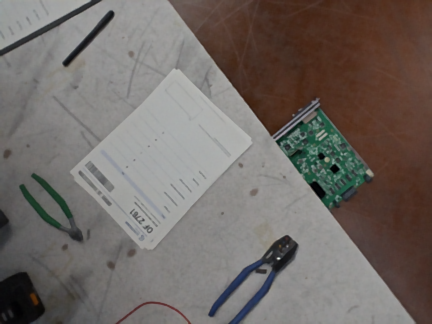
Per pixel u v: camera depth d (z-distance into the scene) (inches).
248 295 36.41
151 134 36.63
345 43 70.94
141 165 36.54
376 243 69.93
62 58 36.98
